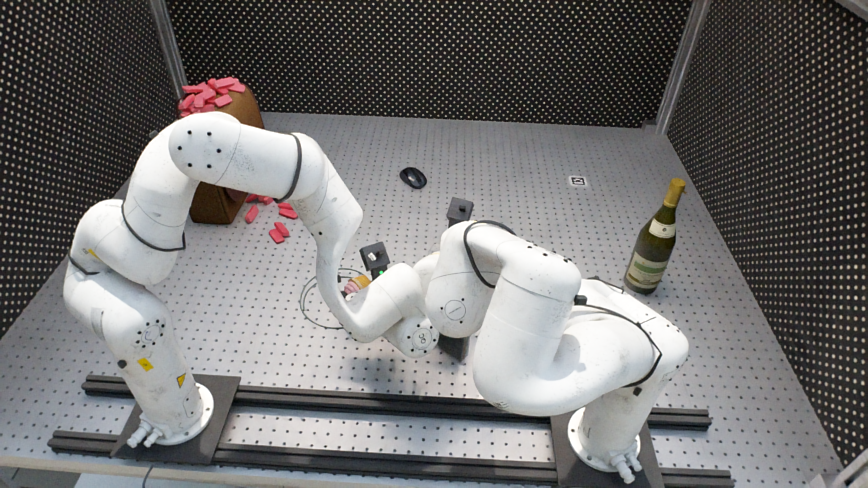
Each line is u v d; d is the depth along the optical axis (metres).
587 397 0.574
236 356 1.137
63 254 1.342
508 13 1.668
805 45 1.140
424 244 1.415
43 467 1.003
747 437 1.018
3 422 1.006
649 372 0.699
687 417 1.015
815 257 1.084
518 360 0.561
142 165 0.747
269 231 1.426
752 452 0.995
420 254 1.386
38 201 1.247
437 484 0.942
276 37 1.753
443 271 0.660
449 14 1.679
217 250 1.382
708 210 1.546
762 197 1.281
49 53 1.253
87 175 1.421
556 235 1.454
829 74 1.062
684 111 1.733
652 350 0.689
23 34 1.169
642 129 1.883
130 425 0.972
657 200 1.582
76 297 0.800
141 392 0.866
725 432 1.025
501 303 0.572
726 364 1.145
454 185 1.616
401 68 1.802
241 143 0.685
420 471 0.930
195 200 1.405
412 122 1.895
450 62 1.780
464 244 0.637
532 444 1.003
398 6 1.671
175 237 0.782
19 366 1.102
